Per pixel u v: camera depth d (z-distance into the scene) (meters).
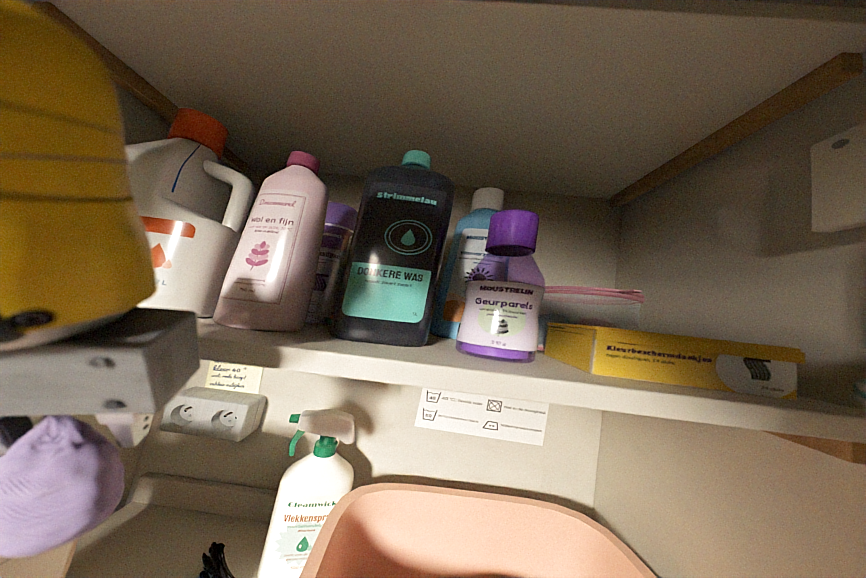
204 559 0.336
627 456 0.372
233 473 0.441
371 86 0.297
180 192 0.281
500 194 0.409
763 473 0.231
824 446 0.182
